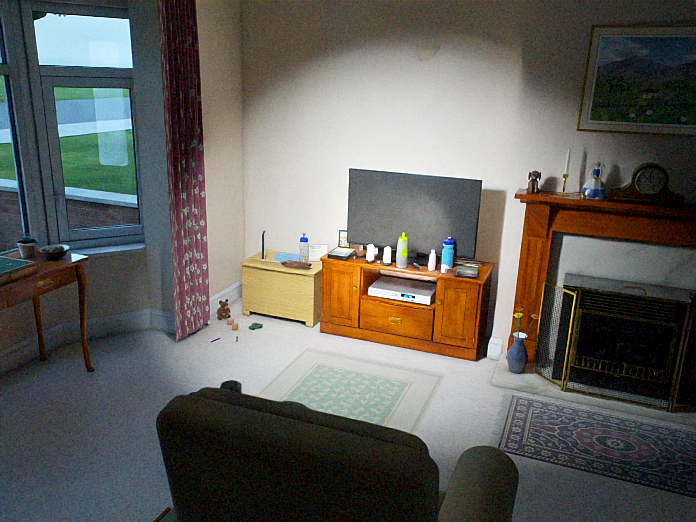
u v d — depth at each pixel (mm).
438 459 3102
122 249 4235
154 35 3867
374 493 1292
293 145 4718
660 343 3759
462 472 2000
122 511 2685
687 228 3517
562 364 3792
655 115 3484
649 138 3541
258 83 4685
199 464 1462
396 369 3990
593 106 3580
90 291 4224
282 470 1369
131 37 3928
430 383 3828
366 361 4097
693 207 3443
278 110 4686
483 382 3877
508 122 4127
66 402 3509
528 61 3655
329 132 4588
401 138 4409
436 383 3831
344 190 4668
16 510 2680
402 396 3666
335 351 4225
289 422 1419
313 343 4335
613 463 3117
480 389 3791
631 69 3466
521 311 3973
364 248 4593
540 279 3879
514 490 1996
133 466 2978
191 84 3964
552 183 3786
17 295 3284
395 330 4294
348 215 4421
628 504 2838
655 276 3705
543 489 2912
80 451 3081
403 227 4298
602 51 3492
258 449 1382
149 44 3896
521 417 3492
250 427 1409
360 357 4151
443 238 4218
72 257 3636
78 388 3658
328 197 4729
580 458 3145
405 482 1276
